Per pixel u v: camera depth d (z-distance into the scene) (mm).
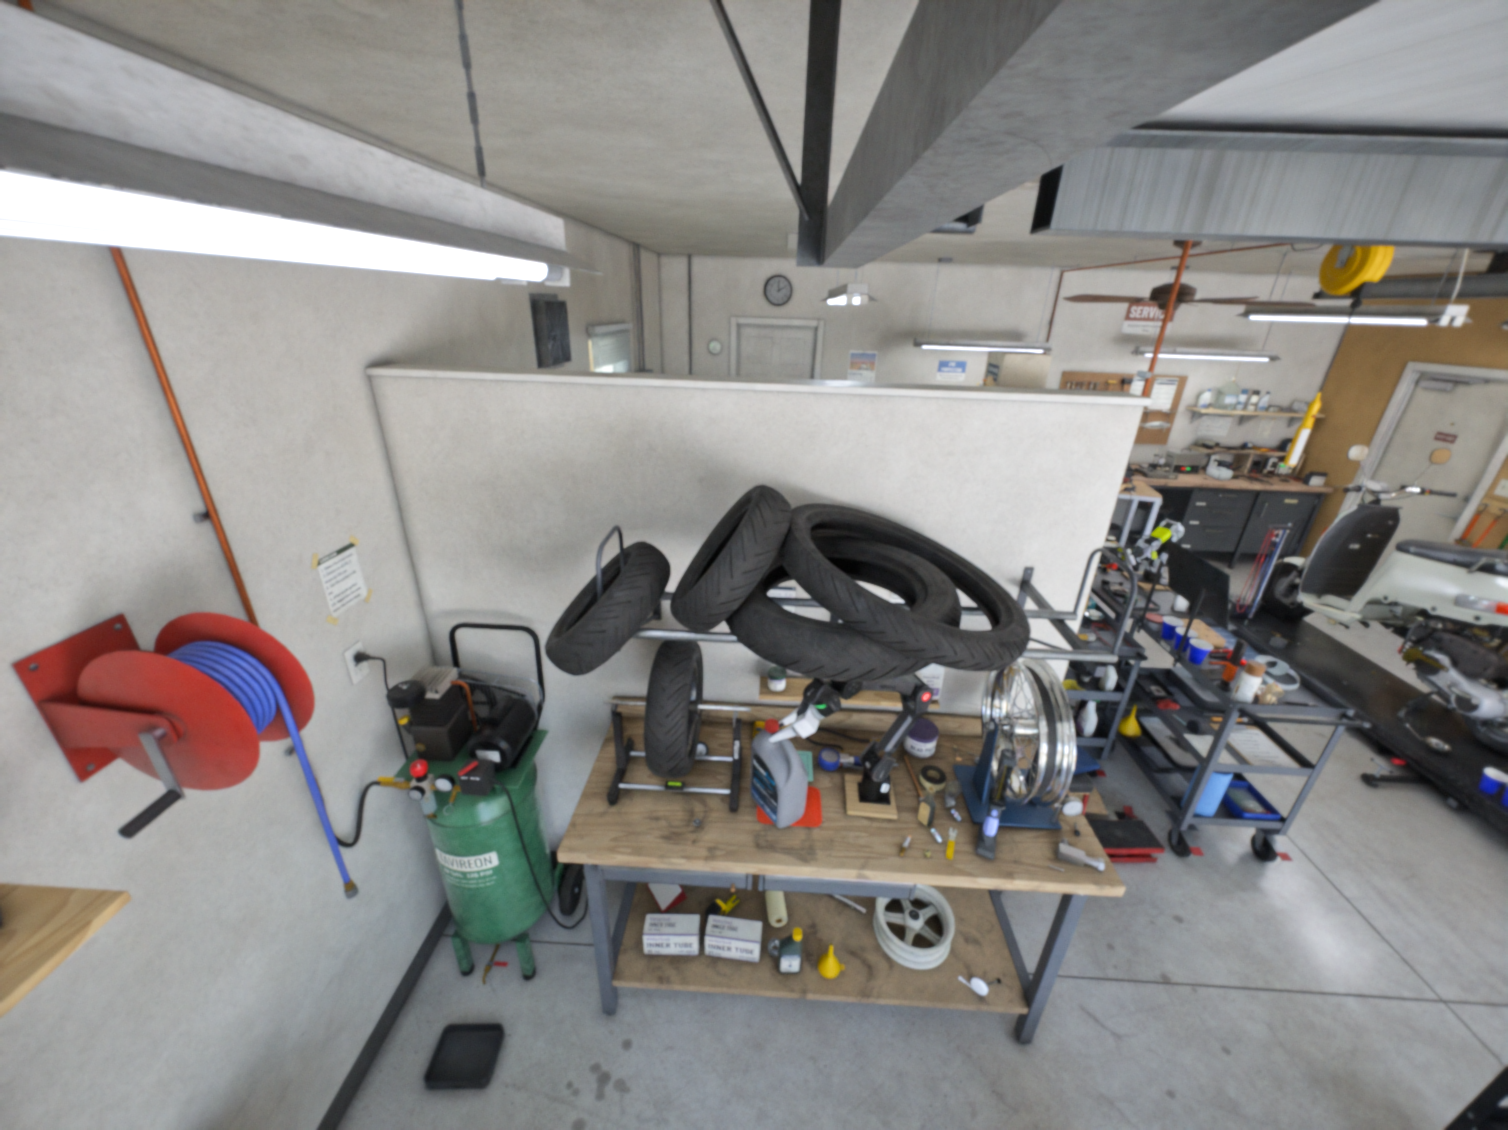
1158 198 381
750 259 5399
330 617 1600
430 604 2014
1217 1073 1910
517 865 1922
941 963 2014
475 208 540
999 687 1903
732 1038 1956
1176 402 5722
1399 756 3238
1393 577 3533
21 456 931
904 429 1700
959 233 511
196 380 1204
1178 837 2673
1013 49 111
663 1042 1939
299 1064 1565
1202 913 2423
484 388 1705
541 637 2049
